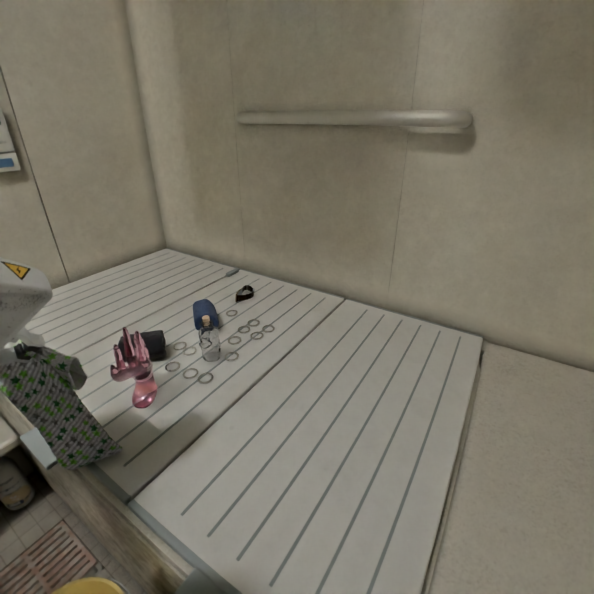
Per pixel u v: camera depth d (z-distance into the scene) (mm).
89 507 601
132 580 770
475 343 747
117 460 475
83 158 975
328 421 550
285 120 763
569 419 563
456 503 438
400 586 342
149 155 1159
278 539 386
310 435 524
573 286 644
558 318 682
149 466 469
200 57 888
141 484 444
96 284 1006
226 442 510
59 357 394
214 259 1197
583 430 541
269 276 1066
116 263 1157
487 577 358
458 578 358
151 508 415
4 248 858
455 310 799
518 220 652
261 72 814
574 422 557
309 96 776
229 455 490
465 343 747
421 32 608
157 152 1134
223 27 816
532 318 711
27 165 856
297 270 1012
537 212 629
